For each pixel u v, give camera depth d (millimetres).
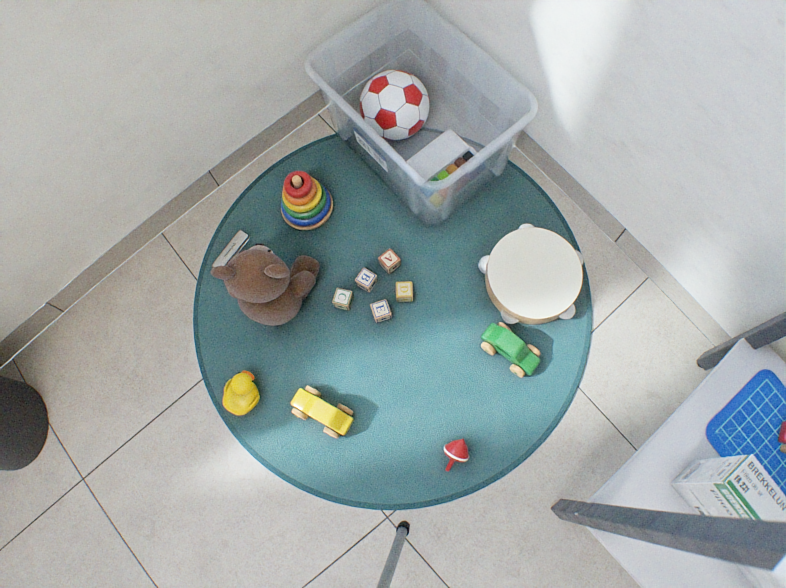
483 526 1126
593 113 1048
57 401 1214
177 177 1221
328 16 1159
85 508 1146
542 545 1111
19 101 802
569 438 1171
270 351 1233
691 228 1032
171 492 1156
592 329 1236
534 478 1150
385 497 1142
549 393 1194
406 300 1246
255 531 1131
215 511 1144
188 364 1234
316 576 1105
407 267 1280
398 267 1281
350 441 1176
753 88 716
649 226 1140
